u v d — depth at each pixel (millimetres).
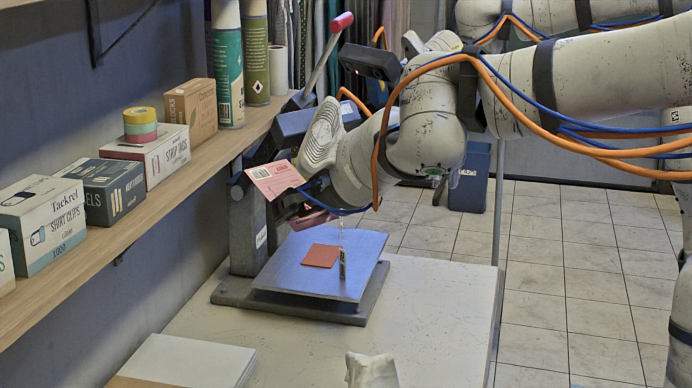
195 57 1683
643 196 4969
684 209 1158
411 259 1909
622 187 5097
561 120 642
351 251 1768
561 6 1100
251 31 1682
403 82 683
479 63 662
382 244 1802
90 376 1351
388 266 1830
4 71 1081
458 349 1527
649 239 4346
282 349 1532
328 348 1534
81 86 1266
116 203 1112
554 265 4049
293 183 1037
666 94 586
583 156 5097
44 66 1168
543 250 4221
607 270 3989
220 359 1443
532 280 3892
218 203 1862
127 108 1415
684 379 1159
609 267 4021
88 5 1260
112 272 1401
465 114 683
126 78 1404
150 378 1388
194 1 1660
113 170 1150
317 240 1826
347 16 1585
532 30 1096
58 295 927
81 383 1325
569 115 636
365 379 1212
